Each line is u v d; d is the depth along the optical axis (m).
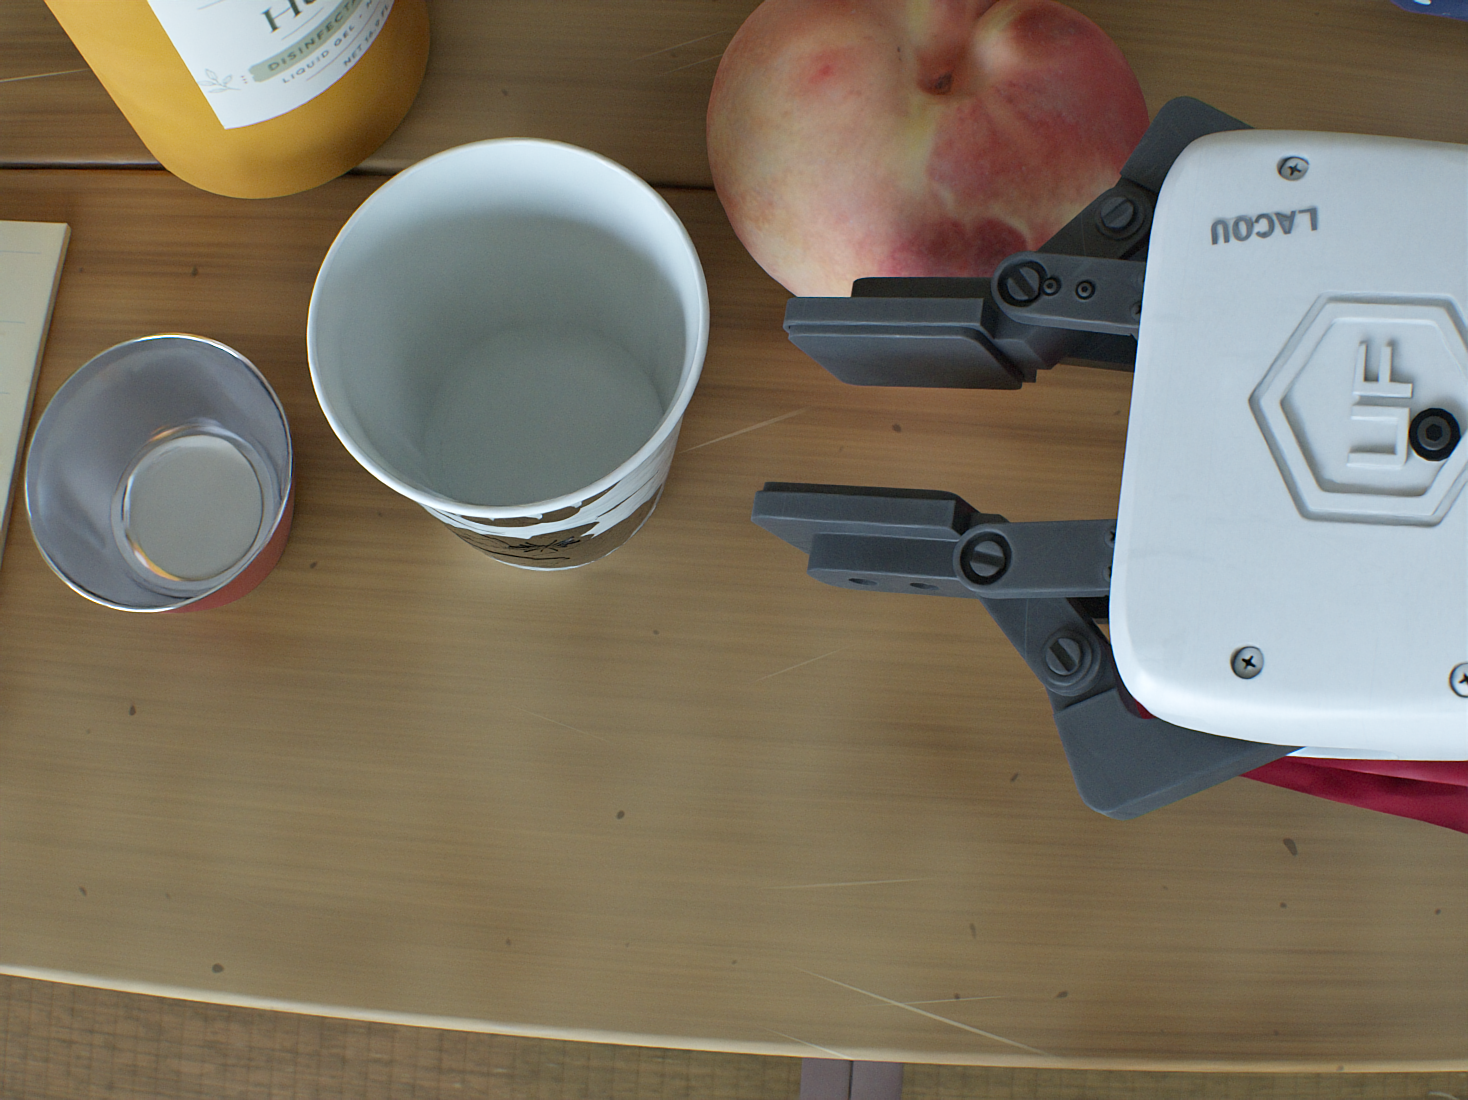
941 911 0.412
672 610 0.429
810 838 0.416
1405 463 0.282
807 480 0.437
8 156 0.461
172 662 0.427
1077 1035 0.404
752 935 0.411
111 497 0.427
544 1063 1.080
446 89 0.463
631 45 0.466
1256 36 0.466
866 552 0.342
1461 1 0.449
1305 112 0.461
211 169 0.437
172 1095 1.075
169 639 0.428
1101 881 0.413
